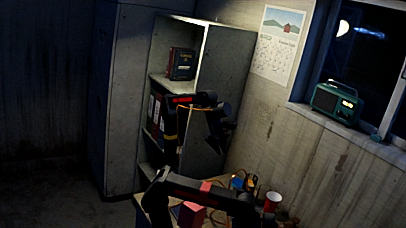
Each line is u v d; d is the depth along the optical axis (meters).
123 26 1.662
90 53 2.218
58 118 2.291
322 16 1.187
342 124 1.145
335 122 1.150
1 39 1.759
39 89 2.092
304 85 1.329
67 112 2.318
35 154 2.292
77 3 1.976
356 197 1.039
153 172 2.027
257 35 1.436
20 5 1.738
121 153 2.066
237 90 1.526
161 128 1.716
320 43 1.263
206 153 1.606
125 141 2.042
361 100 1.070
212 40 1.291
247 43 1.419
